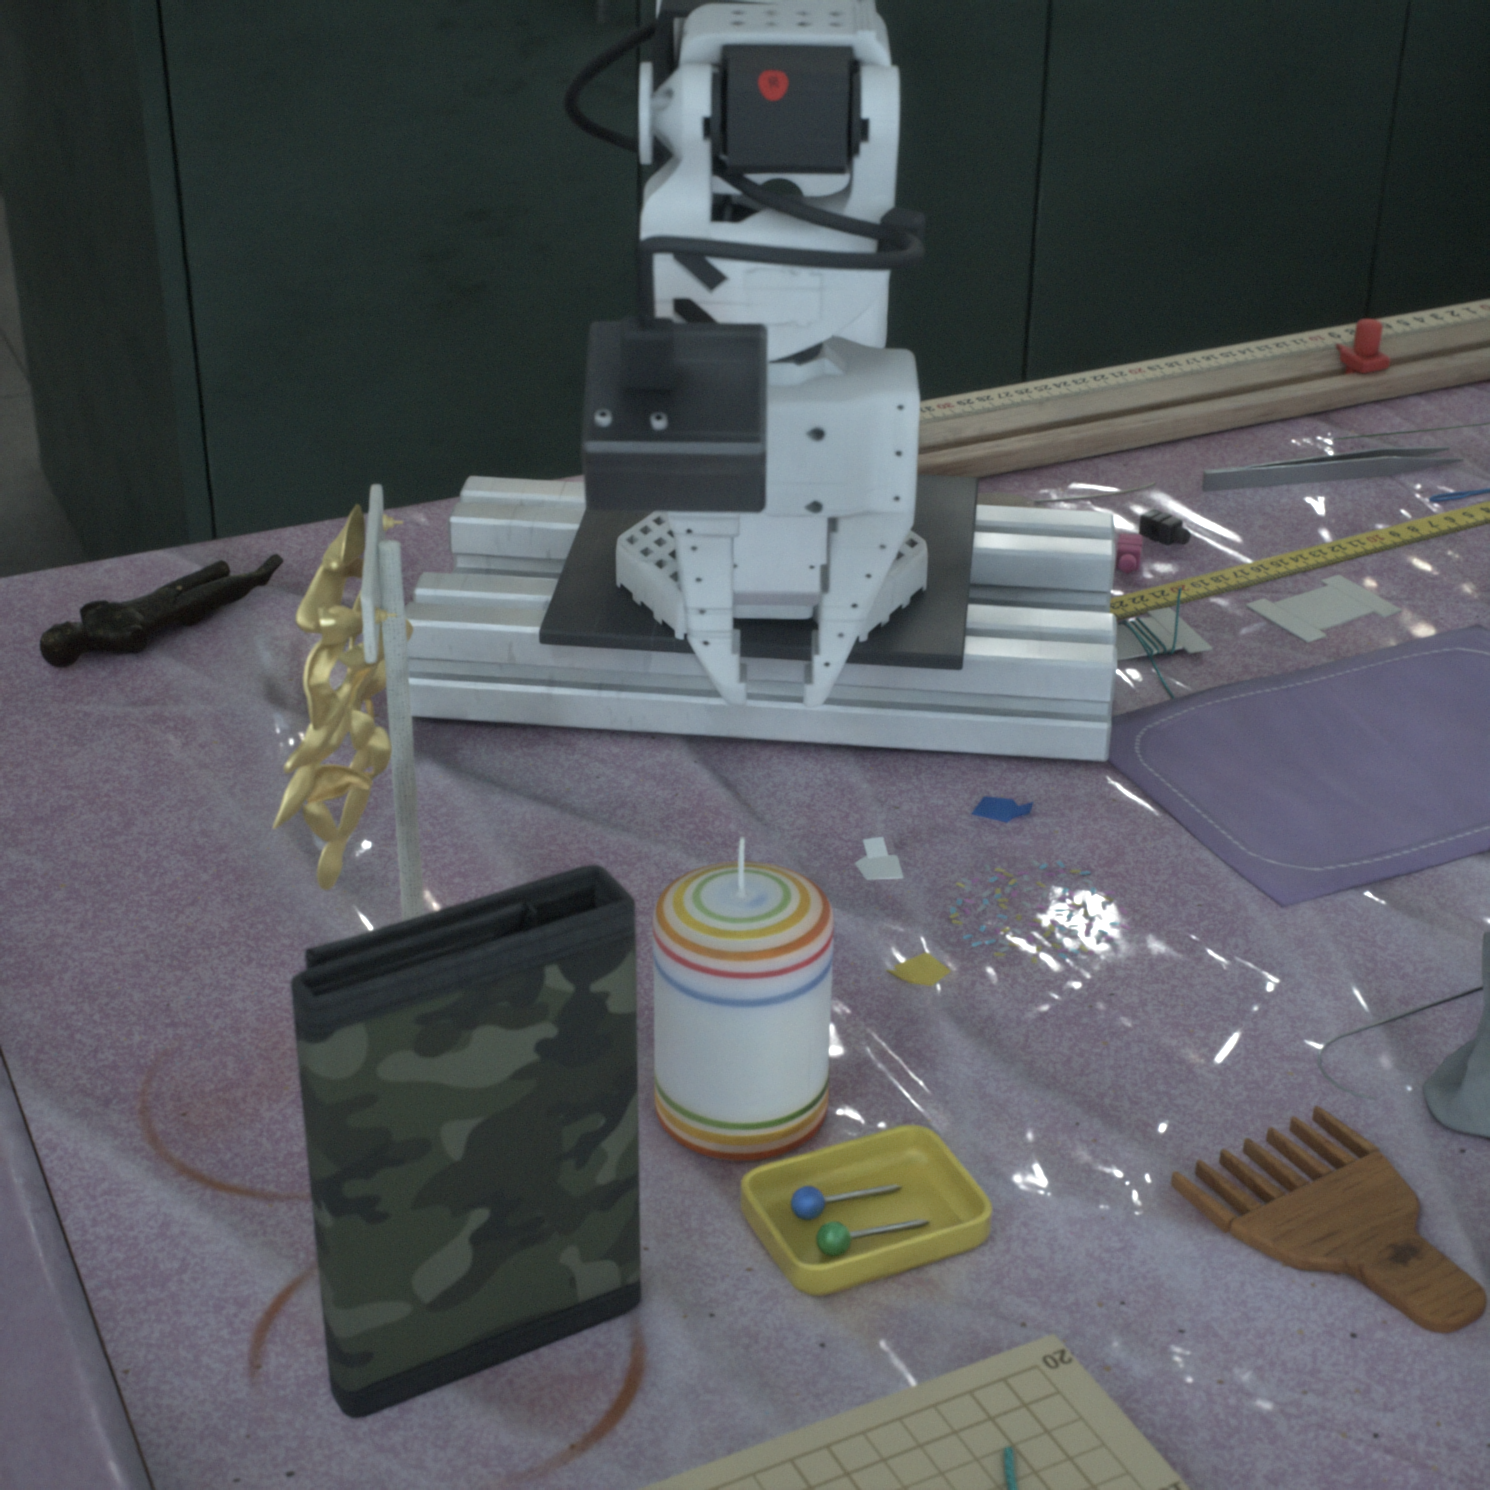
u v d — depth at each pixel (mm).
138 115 2018
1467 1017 809
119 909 851
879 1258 698
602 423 599
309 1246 713
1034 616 940
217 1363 675
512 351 2231
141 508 2372
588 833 893
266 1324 687
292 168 2073
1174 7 2342
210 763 929
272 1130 756
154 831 891
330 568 722
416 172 2118
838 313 654
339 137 2077
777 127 634
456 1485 640
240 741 943
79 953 829
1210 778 924
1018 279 2411
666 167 656
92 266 2344
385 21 2047
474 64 2094
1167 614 1028
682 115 632
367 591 684
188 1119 759
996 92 2307
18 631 1012
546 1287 671
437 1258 647
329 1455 648
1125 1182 740
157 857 877
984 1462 630
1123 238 2438
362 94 2068
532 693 941
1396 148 2521
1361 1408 666
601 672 941
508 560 1017
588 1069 644
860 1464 629
